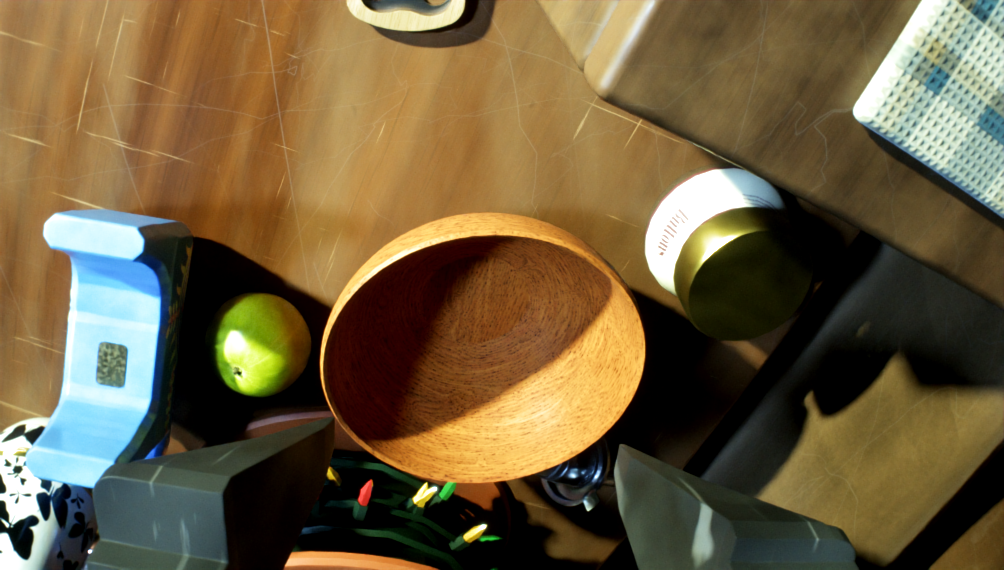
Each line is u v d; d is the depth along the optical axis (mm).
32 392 334
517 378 334
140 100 266
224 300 317
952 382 332
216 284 313
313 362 340
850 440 376
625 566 579
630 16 159
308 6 256
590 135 295
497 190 303
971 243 199
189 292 313
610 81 164
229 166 285
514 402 332
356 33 263
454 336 330
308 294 320
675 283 293
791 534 146
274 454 169
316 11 257
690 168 307
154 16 250
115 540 145
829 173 181
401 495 366
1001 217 195
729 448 495
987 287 209
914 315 360
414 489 377
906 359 357
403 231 309
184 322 321
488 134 290
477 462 320
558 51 275
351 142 286
